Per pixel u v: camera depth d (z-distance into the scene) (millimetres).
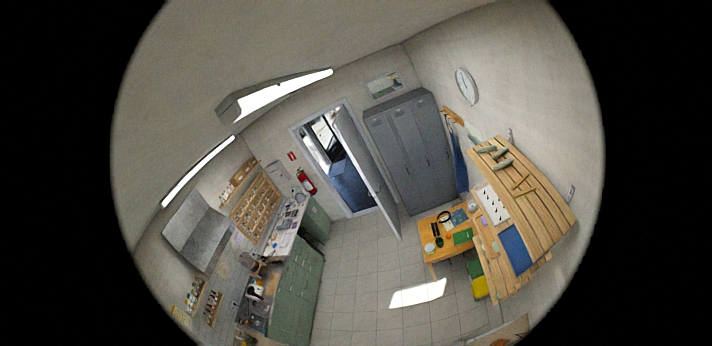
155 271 511
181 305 557
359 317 1720
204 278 1173
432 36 1095
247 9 93
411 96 2210
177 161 418
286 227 2632
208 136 598
